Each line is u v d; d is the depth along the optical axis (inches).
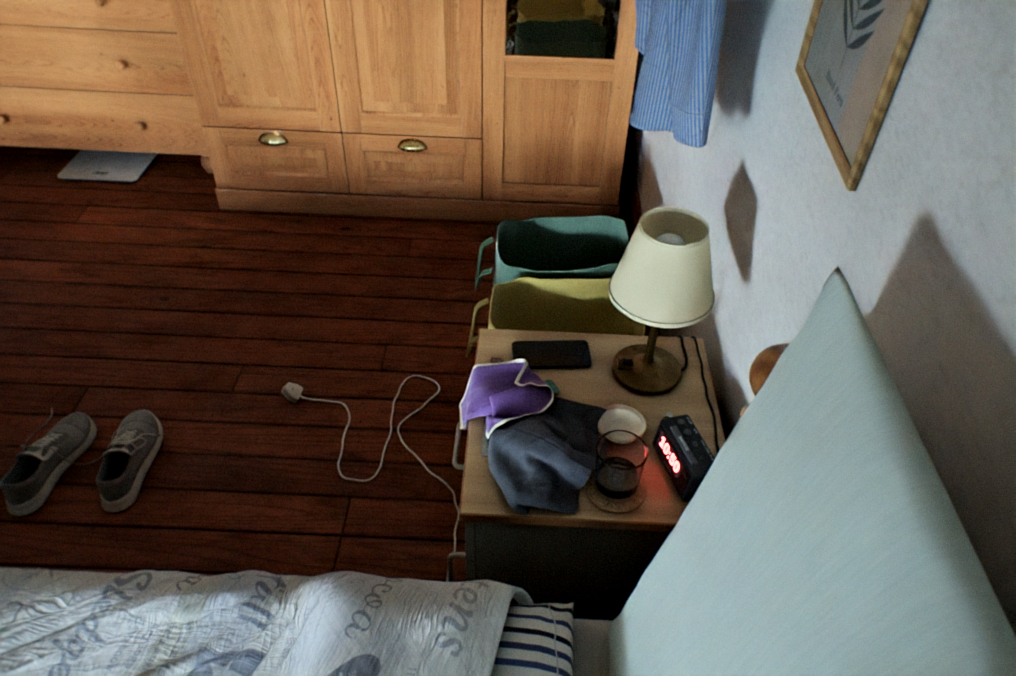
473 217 113.90
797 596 24.07
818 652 22.41
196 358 91.42
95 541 73.00
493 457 51.22
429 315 98.23
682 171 79.73
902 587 20.30
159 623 43.91
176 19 97.04
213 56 100.12
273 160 109.34
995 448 25.84
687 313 51.04
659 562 37.56
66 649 42.61
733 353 57.57
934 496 20.93
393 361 91.84
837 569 22.53
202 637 43.47
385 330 95.93
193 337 94.10
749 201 55.27
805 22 45.72
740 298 56.38
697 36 49.49
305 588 45.59
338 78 101.08
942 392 29.15
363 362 91.59
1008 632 18.34
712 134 67.42
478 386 57.02
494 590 42.89
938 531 20.18
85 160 122.35
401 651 39.37
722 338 60.89
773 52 51.47
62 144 118.24
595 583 54.94
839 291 27.60
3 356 90.94
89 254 105.89
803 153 44.92
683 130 53.66
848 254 38.04
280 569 71.22
